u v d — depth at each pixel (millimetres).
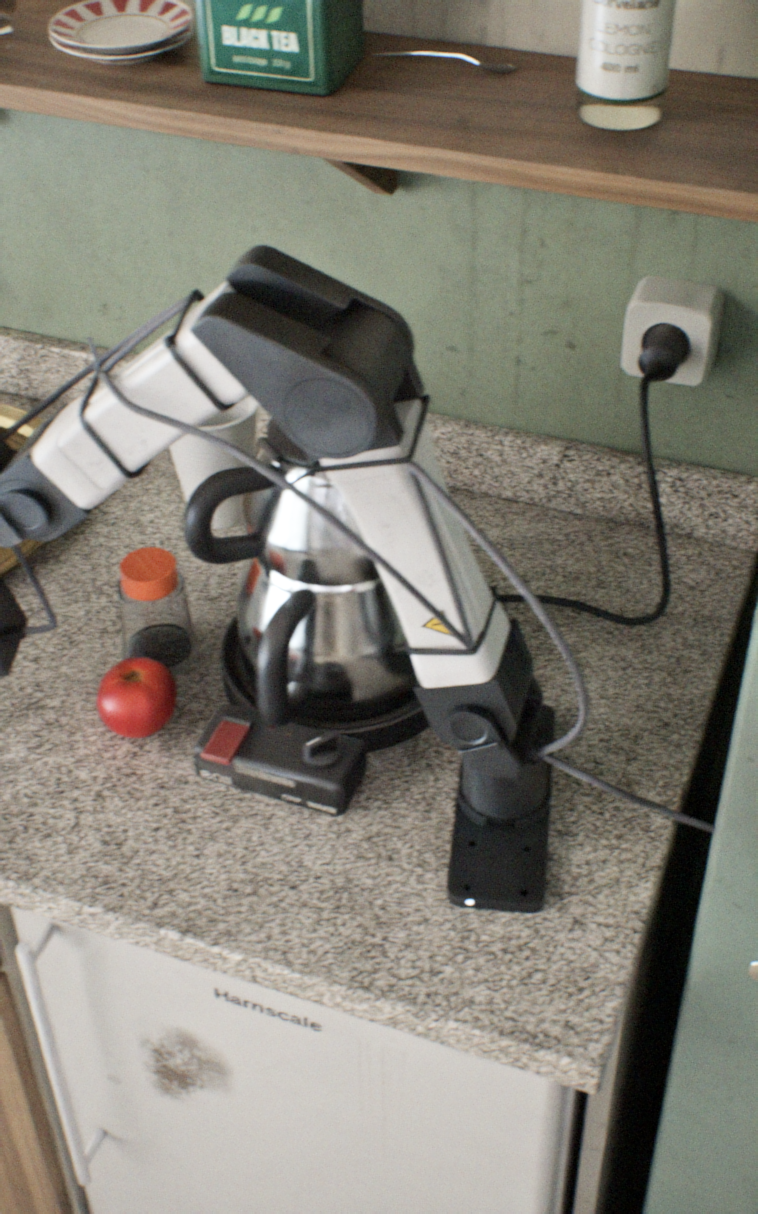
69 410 1037
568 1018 1018
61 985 1260
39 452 1018
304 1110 1242
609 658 1281
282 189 1350
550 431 1406
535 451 1401
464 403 1422
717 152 1047
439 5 1196
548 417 1397
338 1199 1316
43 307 1537
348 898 1096
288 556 1115
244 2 1098
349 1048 1158
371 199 1324
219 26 1116
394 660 1173
